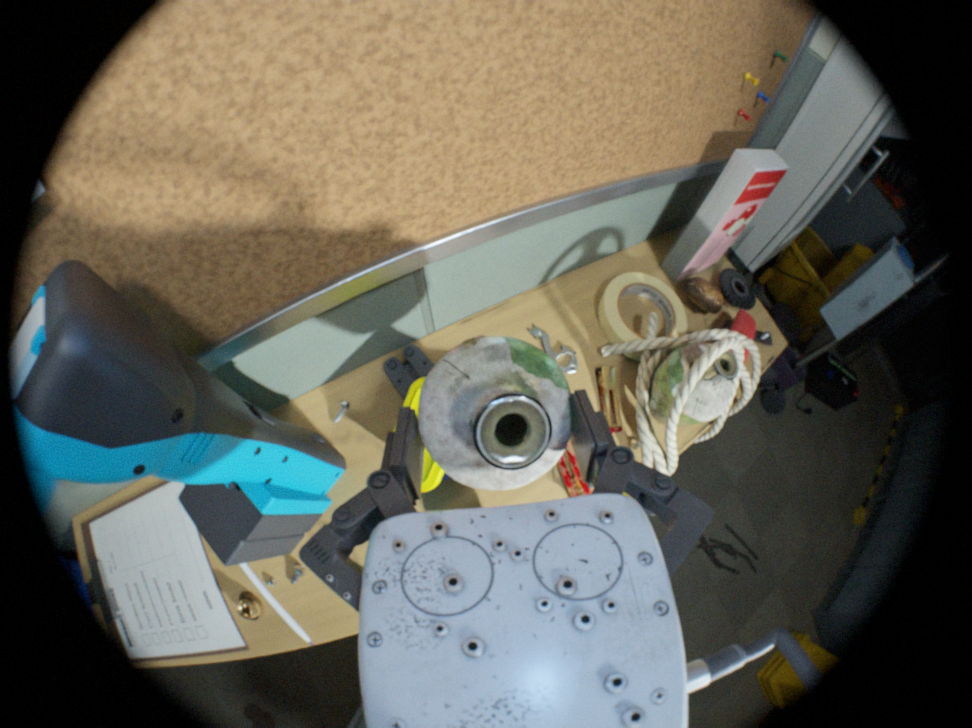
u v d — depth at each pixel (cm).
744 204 30.2
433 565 9.2
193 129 9.0
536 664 6.2
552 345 38.8
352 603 9.3
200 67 7.0
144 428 8.7
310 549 11.0
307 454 24.6
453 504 31.4
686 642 83.9
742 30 14.7
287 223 16.5
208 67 7.3
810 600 82.3
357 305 28.1
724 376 24.9
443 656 6.6
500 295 39.6
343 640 84.2
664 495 11.9
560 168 23.8
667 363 30.2
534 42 13.5
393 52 11.3
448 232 24.3
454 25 11.2
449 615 7.7
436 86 14.0
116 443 7.4
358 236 20.3
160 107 7.1
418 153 17.3
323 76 10.8
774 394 116.3
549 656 6.3
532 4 11.2
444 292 33.3
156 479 28.8
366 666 6.4
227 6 5.6
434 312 35.6
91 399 6.1
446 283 32.2
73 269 6.0
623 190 29.2
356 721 34.3
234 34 6.8
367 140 14.9
